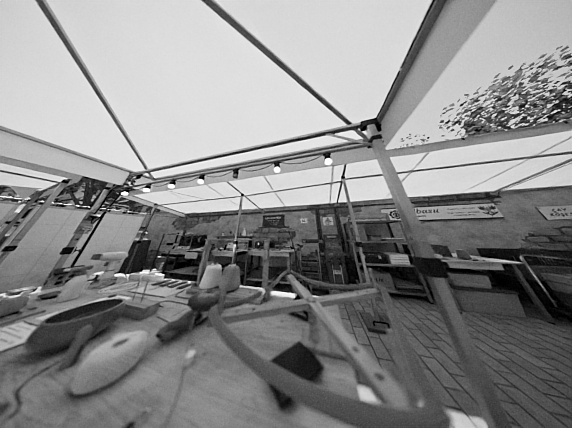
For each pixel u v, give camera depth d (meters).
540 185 1.913
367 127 0.725
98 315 0.367
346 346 0.223
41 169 1.464
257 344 0.340
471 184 1.957
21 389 0.244
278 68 0.635
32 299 0.602
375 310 1.212
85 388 0.233
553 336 1.024
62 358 0.306
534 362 0.821
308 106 0.770
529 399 0.639
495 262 1.382
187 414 0.207
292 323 0.419
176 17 0.523
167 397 0.230
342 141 0.956
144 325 0.417
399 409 0.133
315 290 1.895
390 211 2.416
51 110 0.779
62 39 0.572
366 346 0.951
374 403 0.142
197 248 2.713
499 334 1.051
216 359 0.299
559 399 0.637
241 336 0.367
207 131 0.941
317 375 0.255
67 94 0.740
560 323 1.170
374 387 0.167
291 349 0.306
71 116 0.828
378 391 0.162
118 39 0.583
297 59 0.591
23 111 0.752
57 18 0.543
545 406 0.612
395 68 0.540
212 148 1.077
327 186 2.174
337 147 0.974
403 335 0.263
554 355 0.866
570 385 0.695
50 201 1.621
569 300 1.185
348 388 0.240
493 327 1.129
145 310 0.458
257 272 2.151
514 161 1.508
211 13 0.510
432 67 0.433
